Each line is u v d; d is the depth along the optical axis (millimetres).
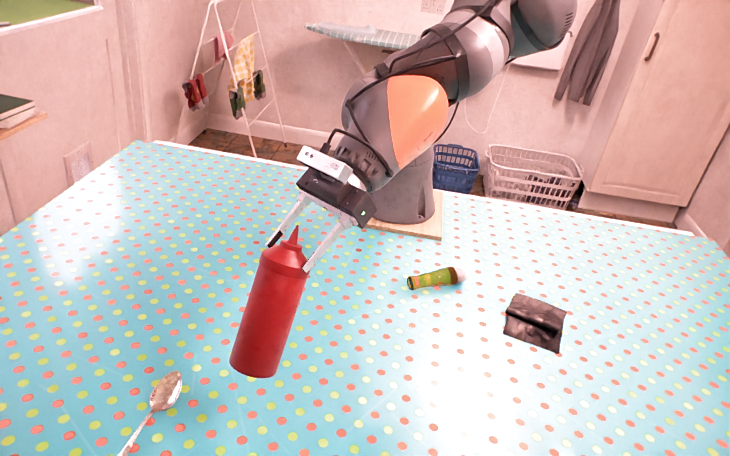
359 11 3507
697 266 1539
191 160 1730
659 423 1025
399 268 1354
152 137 3224
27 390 920
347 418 945
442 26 916
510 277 1379
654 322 1291
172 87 3412
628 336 1234
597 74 3381
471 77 923
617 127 3282
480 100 3680
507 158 3805
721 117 3175
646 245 1609
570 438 969
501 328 1203
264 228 1438
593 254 1528
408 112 839
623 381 1109
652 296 1384
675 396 1091
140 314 1105
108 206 1438
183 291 1181
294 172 1749
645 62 3083
